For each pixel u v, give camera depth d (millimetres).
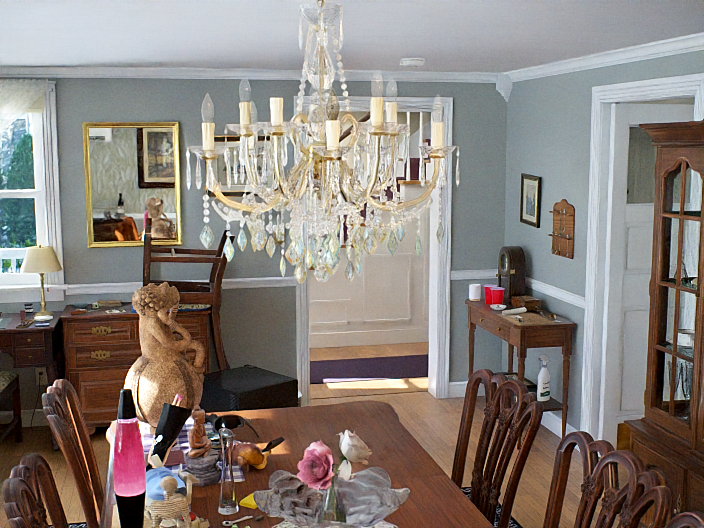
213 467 2655
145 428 3158
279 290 5824
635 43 4160
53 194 5402
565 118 5162
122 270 5576
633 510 2129
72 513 4245
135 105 5458
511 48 4395
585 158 4939
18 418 5235
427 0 2924
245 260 5745
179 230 5602
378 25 3541
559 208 5257
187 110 5533
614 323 4860
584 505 2352
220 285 5216
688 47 3925
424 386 6487
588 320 4937
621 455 2256
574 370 5155
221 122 5591
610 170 4745
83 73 5348
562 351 5126
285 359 5897
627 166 4756
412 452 2910
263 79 5612
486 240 6106
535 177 5525
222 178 5626
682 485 3289
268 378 4732
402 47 4350
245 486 2622
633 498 2149
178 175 5550
